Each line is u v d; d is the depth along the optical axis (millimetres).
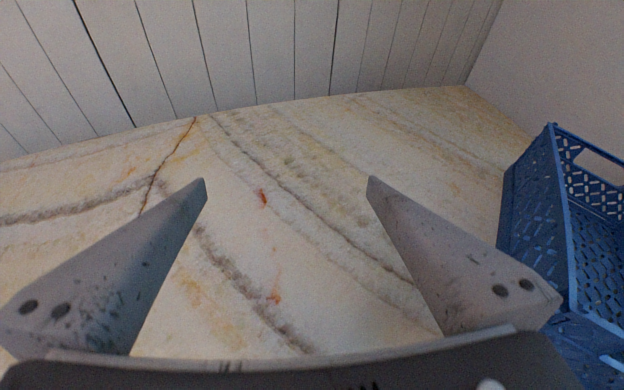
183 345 224
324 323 250
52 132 454
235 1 423
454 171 415
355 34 562
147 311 66
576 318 143
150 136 433
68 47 359
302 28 510
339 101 540
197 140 430
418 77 737
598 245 324
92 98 445
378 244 315
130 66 435
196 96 543
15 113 387
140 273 64
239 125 463
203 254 292
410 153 438
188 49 458
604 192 318
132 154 399
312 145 435
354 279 284
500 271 63
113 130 517
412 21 579
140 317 61
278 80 590
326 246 310
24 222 294
